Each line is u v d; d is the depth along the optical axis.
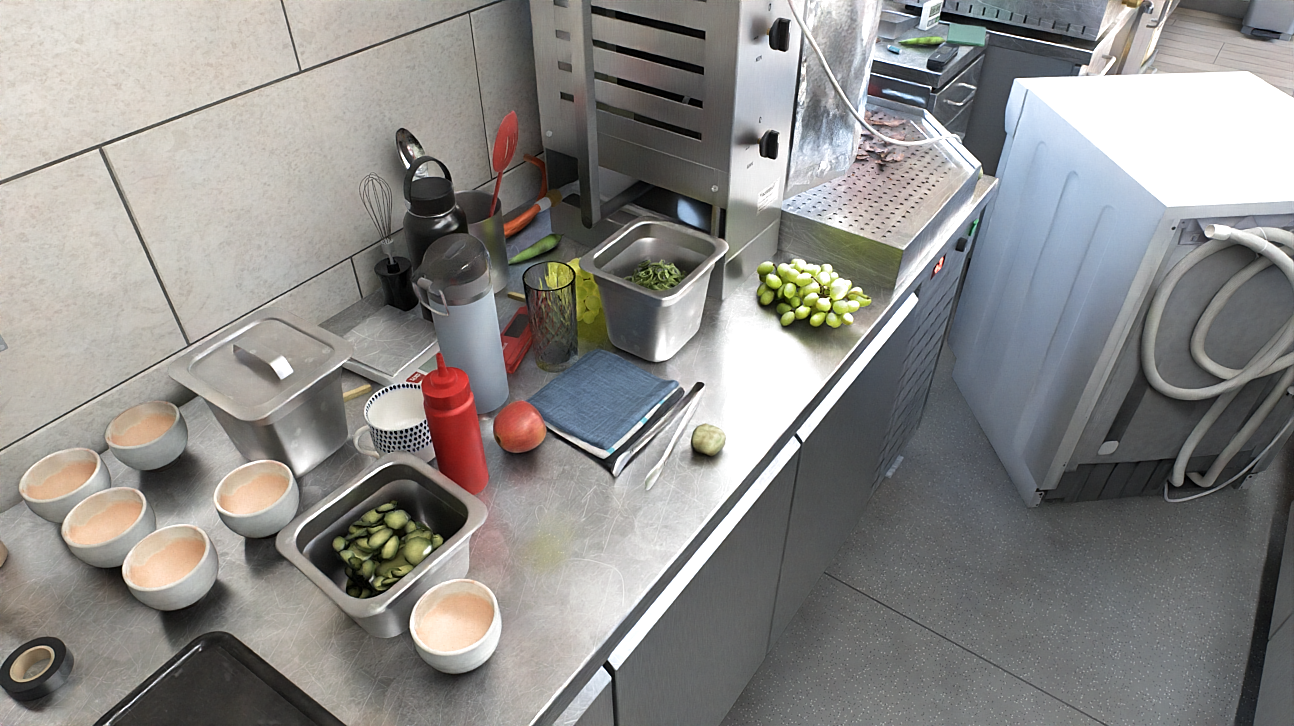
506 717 0.807
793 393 1.168
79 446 1.070
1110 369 1.781
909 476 2.175
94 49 0.911
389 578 0.856
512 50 1.433
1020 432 2.107
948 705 1.690
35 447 1.023
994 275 2.183
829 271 1.325
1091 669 1.747
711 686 1.367
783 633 1.822
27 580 0.931
